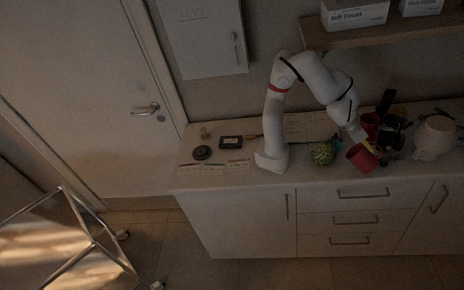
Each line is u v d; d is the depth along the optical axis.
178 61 1.153
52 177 2.006
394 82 1.280
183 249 1.963
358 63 1.220
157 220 2.173
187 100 1.423
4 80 1.387
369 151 1.035
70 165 1.880
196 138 1.419
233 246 1.633
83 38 1.199
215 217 1.388
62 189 1.531
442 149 0.994
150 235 2.088
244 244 1.604
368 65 1.225
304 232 1.457
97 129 1.608
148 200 2.154
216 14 1.005
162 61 1.242
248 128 1.405
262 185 1.145
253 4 1.065
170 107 1.445
